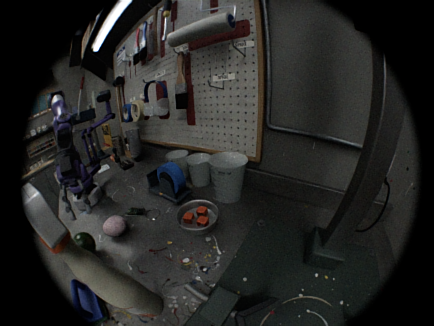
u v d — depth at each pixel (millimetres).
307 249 240
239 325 107
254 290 191
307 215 360
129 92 670
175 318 148
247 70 327
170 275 228
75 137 1603
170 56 422
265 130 410
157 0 287
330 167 340
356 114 237
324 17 149
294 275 204
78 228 290
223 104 419
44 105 870
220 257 272
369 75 166
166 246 294
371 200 125
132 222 354
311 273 198
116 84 639
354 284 140
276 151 420
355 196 140
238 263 247
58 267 588
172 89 493
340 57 193
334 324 90
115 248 264
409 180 170
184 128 551
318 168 364
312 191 380
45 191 950
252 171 473
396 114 69
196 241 312
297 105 325
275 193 459
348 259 196
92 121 783
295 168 407
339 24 138
